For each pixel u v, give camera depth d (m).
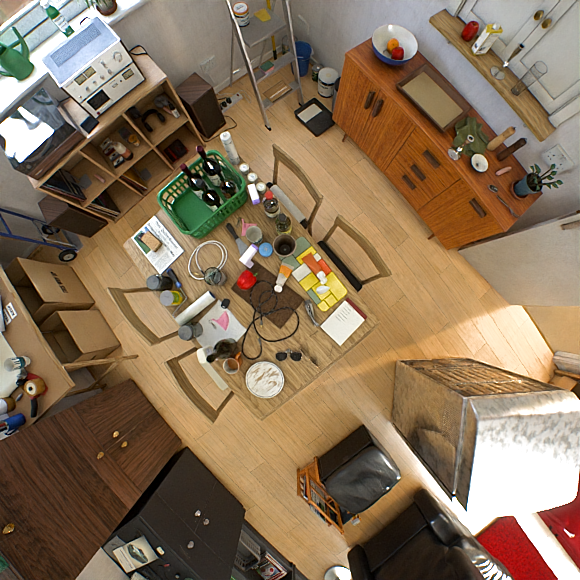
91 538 0.882
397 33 1.160
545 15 0.747
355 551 1.732
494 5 0.848
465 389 1.192
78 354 1.728
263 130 1.986
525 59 0.899
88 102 1.112
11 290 1.191
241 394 1.168
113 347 1.822
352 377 1.925
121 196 1.926
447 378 1.392
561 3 0.692
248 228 1.099
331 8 1.445
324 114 1.965
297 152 1.983
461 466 1.025
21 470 0.844
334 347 1.185
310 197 1.970
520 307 1.972
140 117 1.587
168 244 1.179
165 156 1.946
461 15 0.962
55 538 0.784
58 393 1.159
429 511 1.597
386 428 1.914
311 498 1.489
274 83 2.006
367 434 1.706
